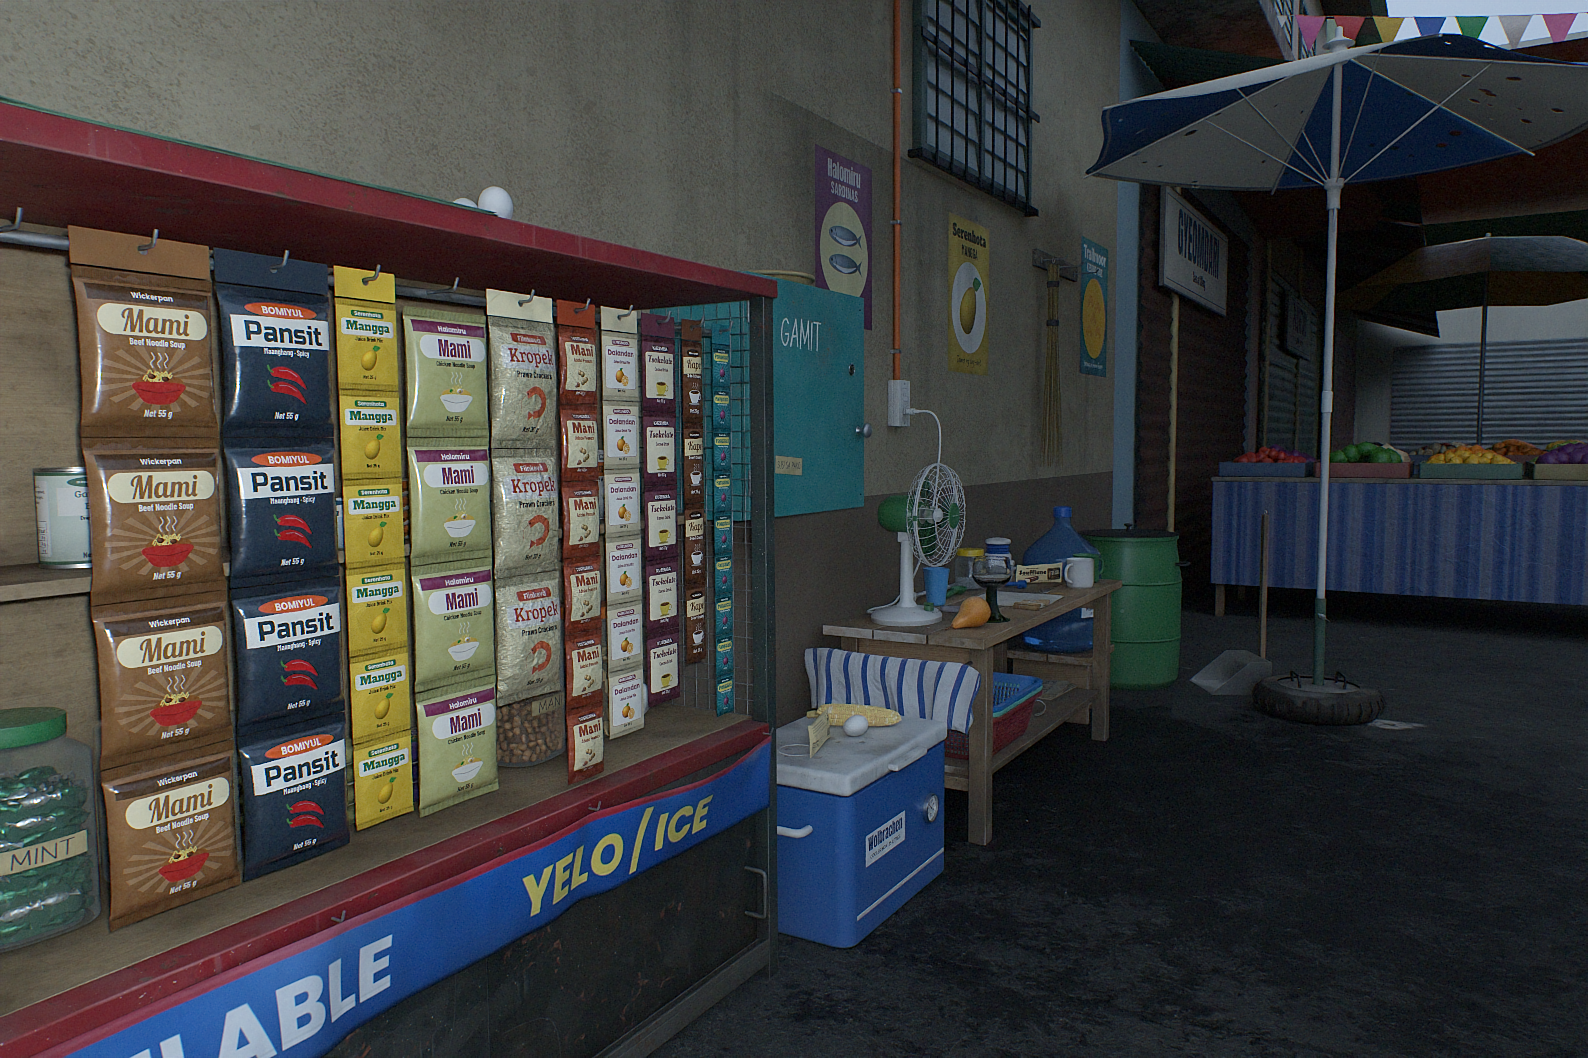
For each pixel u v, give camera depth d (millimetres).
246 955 1069
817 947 2042
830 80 2669
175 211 1130
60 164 938
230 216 1156
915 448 3166
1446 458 5285
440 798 1316
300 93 1460
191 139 1338
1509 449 7501
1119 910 2194
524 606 1411
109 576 980
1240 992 1866
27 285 1183
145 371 993
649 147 2087
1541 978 1908
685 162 2185
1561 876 2349
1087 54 4448
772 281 1830
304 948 1108
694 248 2221
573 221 1917
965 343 3456
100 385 965
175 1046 1001
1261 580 4112
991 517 3709
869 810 2060
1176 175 4223
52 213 1135
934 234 3226
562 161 1888
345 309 1187
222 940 1070
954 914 2180
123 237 988
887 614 2654
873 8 2847
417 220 1205
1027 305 3941
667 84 2127
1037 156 3975
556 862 1416
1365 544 5388
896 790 2159
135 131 946
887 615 2649
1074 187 4364
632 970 1631
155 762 1031
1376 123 3891
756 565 1874
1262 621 4114
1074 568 3267
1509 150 3898
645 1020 1655
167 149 971
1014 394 3859
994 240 3641
